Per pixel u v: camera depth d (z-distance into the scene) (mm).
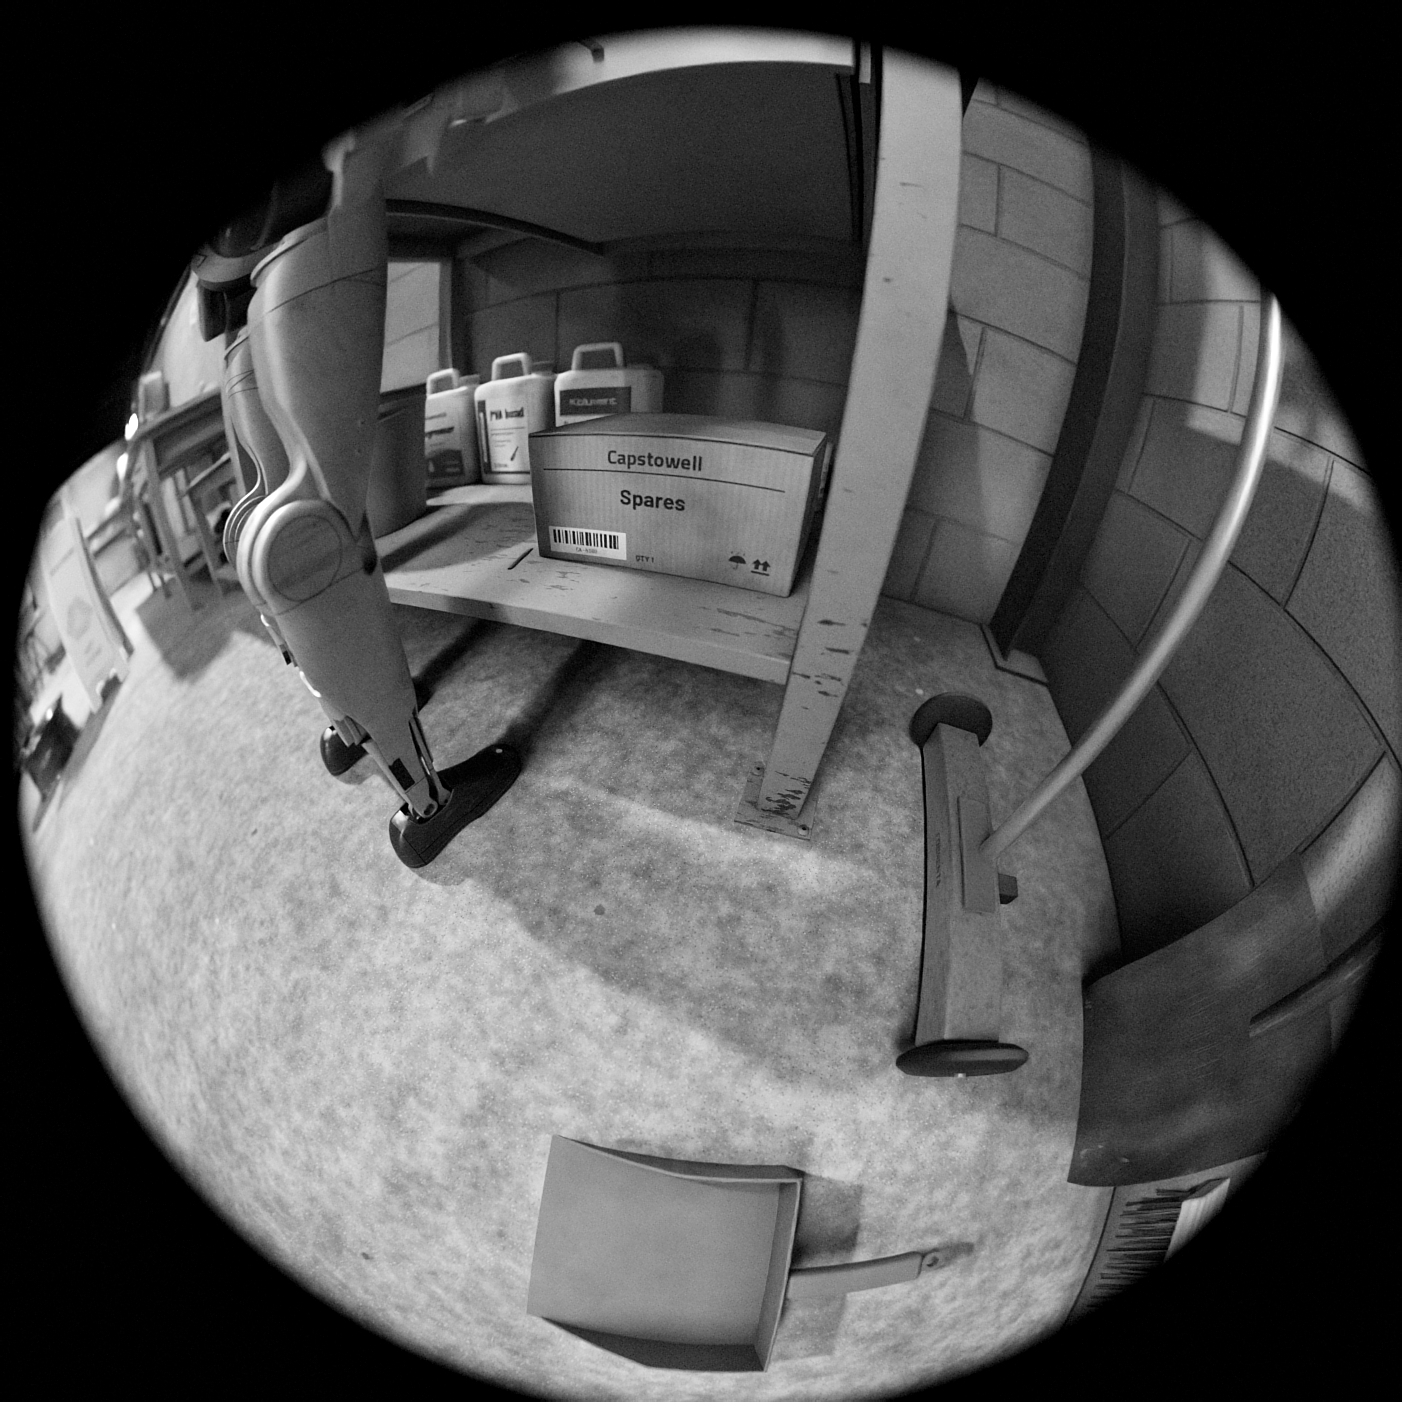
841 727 623
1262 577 195
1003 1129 231
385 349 699
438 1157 190
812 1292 106
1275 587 175
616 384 572
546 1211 177
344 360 134
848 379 645
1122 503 497
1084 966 352
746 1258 158
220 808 376
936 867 413
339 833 410
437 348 708
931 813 475
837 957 386
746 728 606
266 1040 198
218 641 691
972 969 305
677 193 255
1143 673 206
